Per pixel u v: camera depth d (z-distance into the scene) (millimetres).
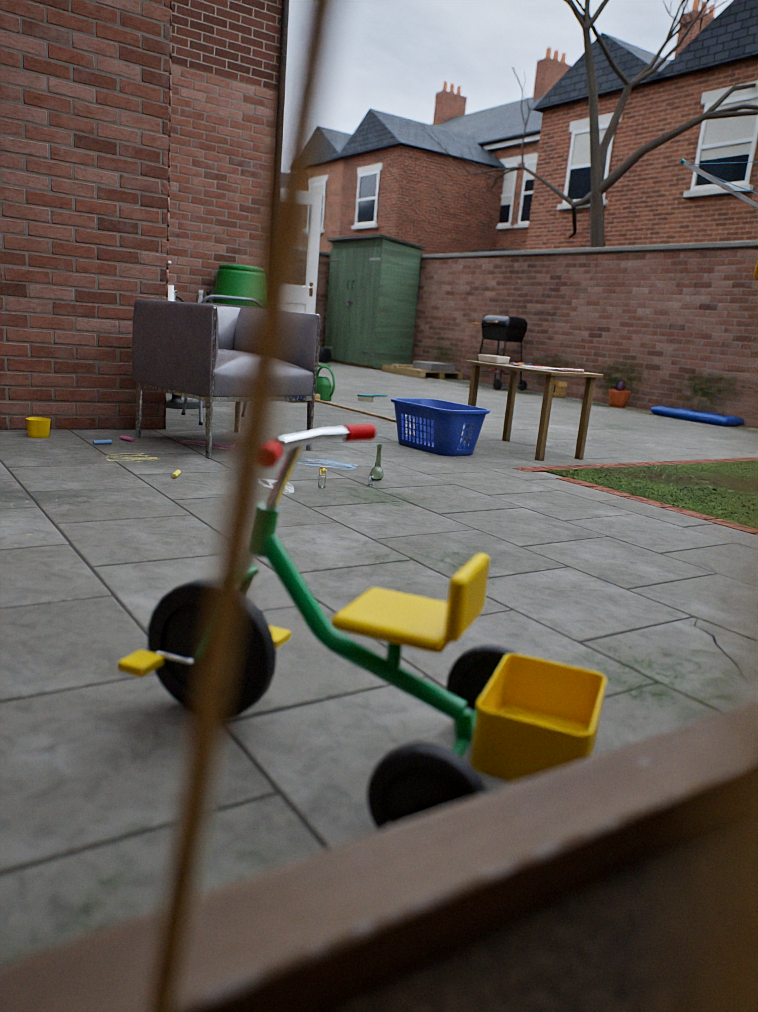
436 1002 541
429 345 12196
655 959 596
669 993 567
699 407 8363
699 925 636
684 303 8435
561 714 1260
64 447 3719
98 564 2124
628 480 4157
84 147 3943
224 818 1110
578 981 570
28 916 907
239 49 6697
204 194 6827
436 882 582
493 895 601
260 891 558
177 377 3811
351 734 1364
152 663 1278
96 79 3900
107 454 3645
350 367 12193
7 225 3840
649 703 1580
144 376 4011
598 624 1999
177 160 6638
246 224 7099
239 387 3775
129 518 2603
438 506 3166
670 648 1880
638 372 8980
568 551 2667
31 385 4075
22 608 1785
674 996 564
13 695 1397
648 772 757
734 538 3062
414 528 2791
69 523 2480
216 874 999
